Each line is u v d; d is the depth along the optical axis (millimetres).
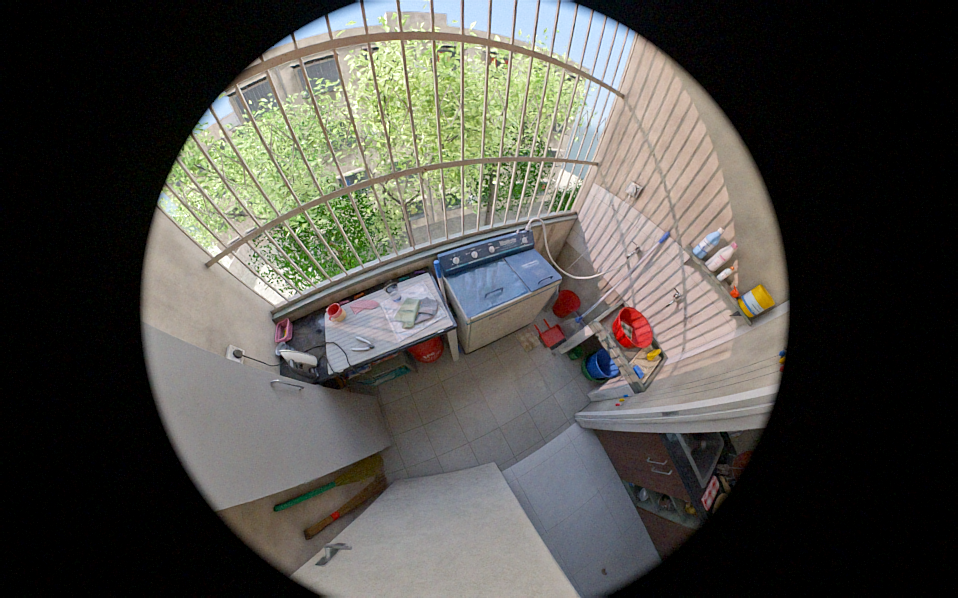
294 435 460
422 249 1094
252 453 269
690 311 763
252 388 379
